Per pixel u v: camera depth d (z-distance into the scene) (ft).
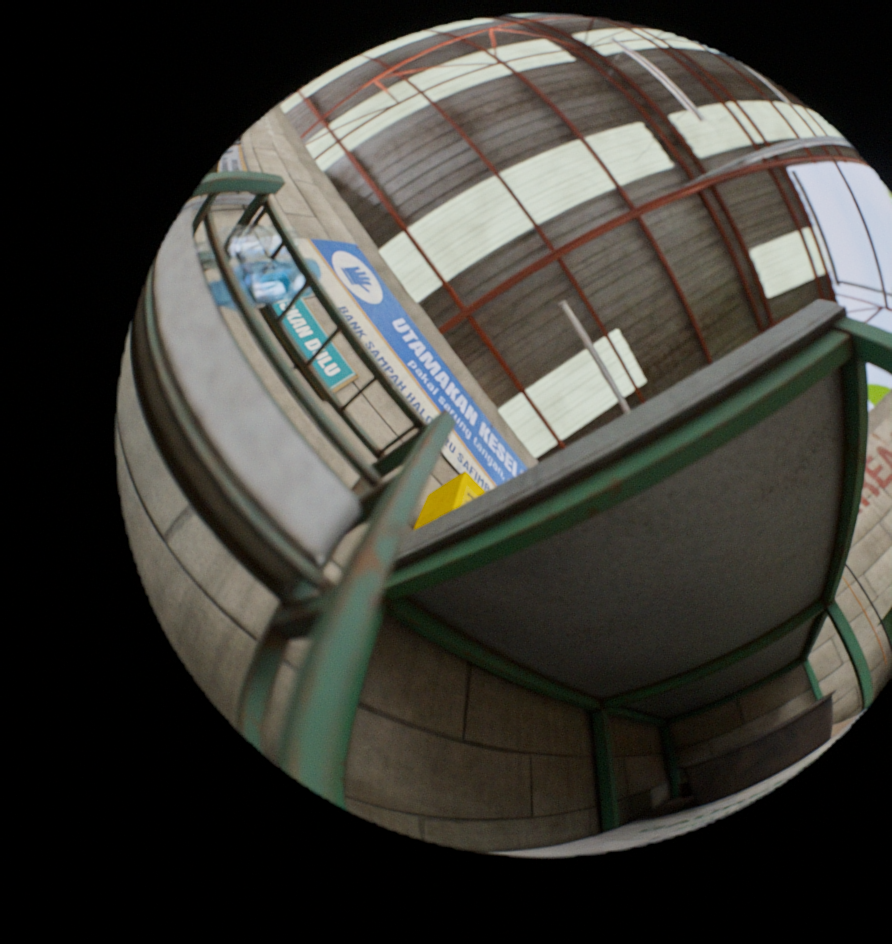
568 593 1.599
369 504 0.995
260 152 1.554
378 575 0.606
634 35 4.301
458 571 1.308
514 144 8.395
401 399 1.283
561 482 1.252
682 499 1.317
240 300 0.673
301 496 0.622
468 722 1.477
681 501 1.322
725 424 1.005
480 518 1.339
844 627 1.611
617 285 11.121
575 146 8.709
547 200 9.453
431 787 0.858
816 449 1.228
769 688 3.221
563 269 10.357
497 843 0.560
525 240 9.975
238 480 0.483
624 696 2.552
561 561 1.470
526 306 10.794
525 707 1.986
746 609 1.888
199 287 0.428
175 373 0.358
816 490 1.357
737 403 1.026
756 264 11.286
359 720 0.938
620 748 2.511
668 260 10.988
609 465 1.209
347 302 2.738
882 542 3.449
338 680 0.364
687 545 1.462
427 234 9.181
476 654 1.788
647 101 7.710
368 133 6.900
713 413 1.071
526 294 10.642
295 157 2.465
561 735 2.028
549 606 1.656
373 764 0.763
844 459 1.259
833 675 2.460
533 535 1.206
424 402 3.295
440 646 1.769
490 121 7.738
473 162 8.452
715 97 6.522
